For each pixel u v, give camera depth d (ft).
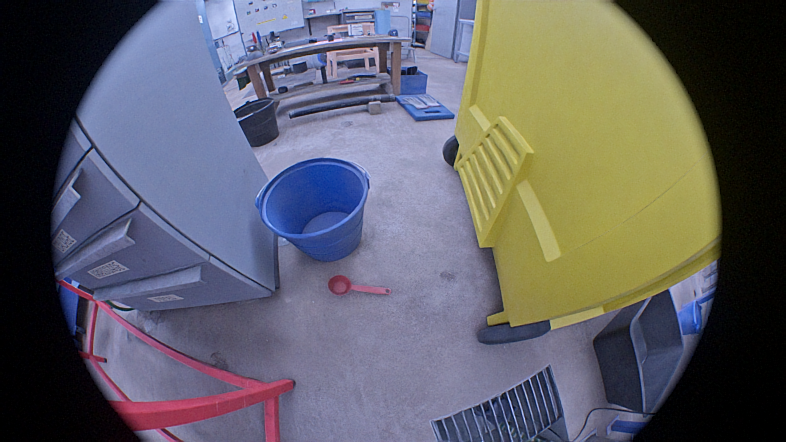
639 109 0.292
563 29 0.445
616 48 0.243
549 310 0.836
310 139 3.580
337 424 1.272
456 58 8.052
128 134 0.390
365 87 5.256
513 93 1.131
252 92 6.070
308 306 1.938
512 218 1.287
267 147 3.519
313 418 1.290
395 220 2.523
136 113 0.405
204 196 1.038
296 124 3.986
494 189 1.434
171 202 0.726
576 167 0.726
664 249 0.262
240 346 1.635
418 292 2.033
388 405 1.405
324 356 1.664
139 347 1.295
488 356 1.632
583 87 0.530
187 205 0.860
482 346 1.695
